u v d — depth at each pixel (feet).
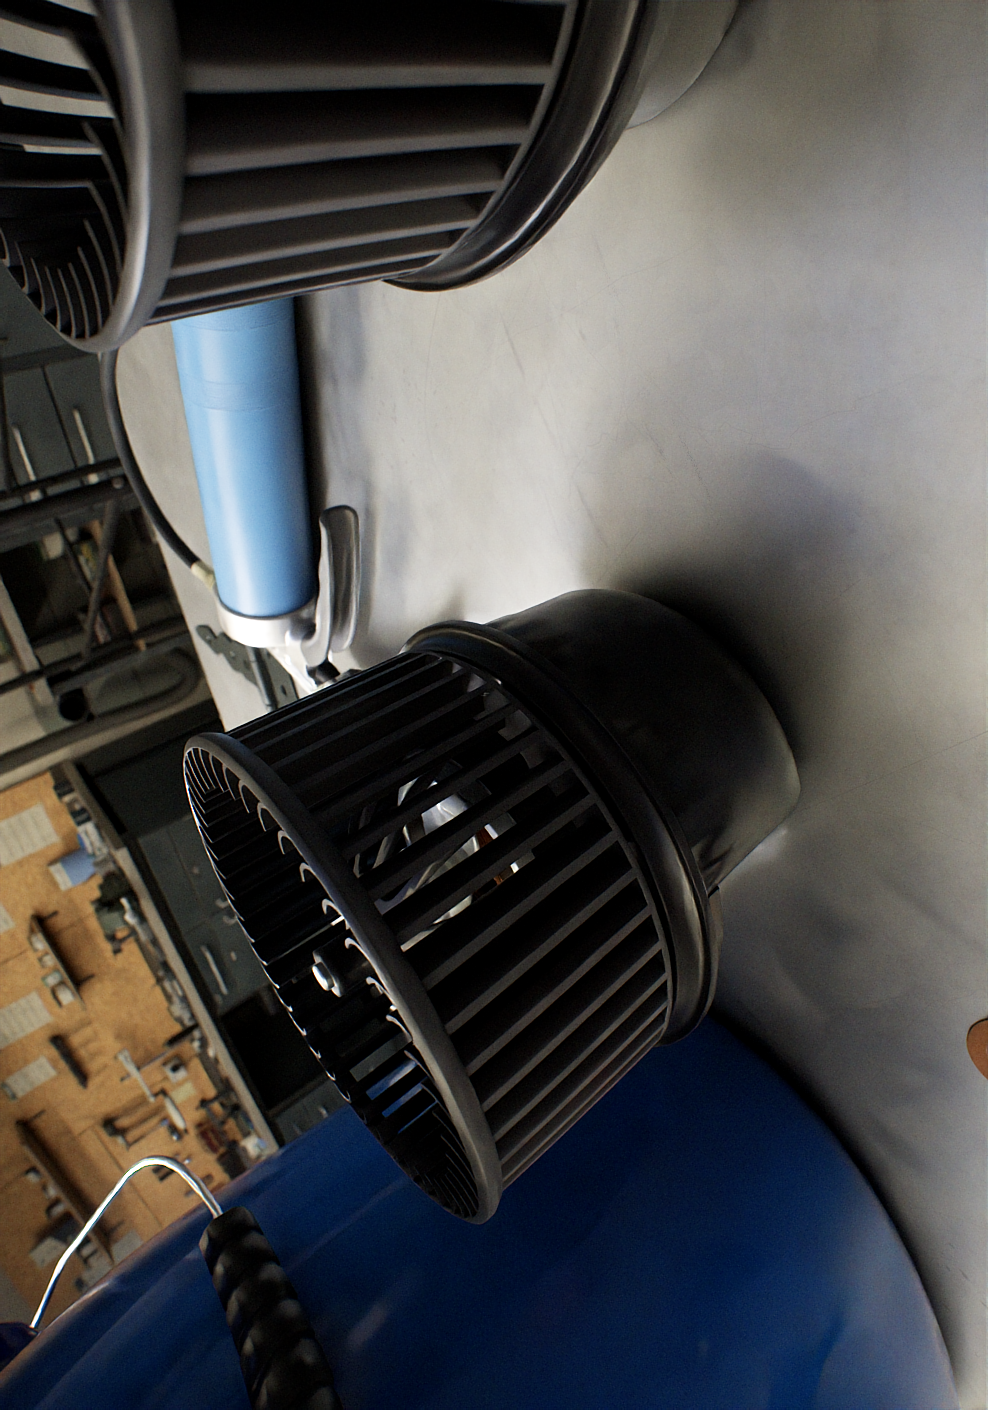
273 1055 13.824
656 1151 0.945
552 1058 0.588
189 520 2.110
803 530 0.710
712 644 0.783
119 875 10.002
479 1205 0.580
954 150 0.499
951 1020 0.803
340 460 1.324
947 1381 0.982
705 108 0.611
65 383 8.337
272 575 1.431
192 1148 15.118
